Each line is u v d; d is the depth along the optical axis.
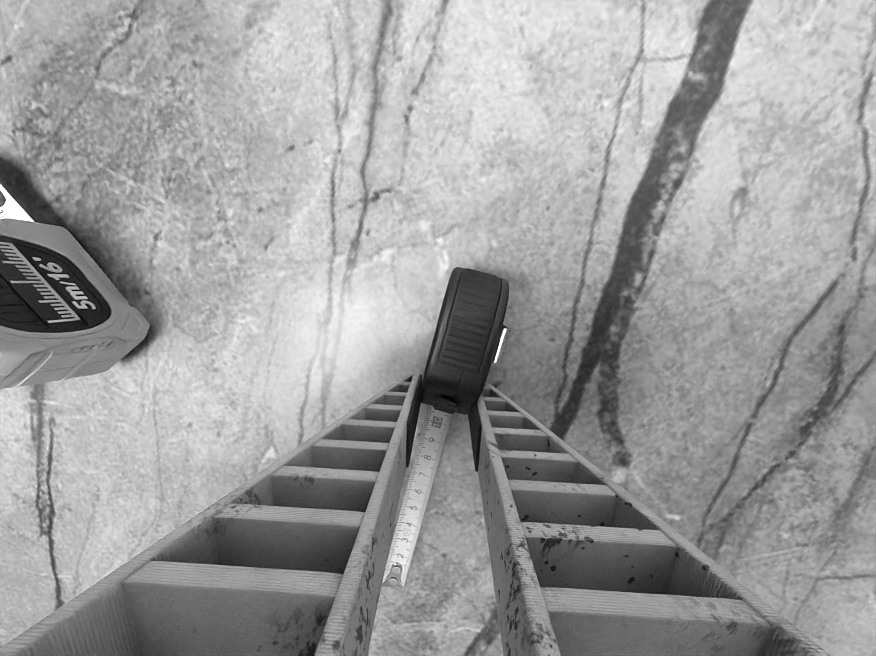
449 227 0.144
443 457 0.159
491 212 0.142
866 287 0.135
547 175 0.139
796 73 0.127
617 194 0.138
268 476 0.065
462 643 0.172
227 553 0.055
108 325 0.141
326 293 0.152
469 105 0.137
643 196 0.137
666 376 0.146
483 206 0.142
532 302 0.146
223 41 0.141
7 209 0.150
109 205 0.154
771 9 0.125
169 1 0.141
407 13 0.134
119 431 0.170
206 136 0.147
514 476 0.077
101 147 0.151
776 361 0.142
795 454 0.146
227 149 0.147
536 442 0.088
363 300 0.151
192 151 0.148
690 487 0.152
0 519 0.183
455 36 0.134
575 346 0.147
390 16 0.135
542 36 0.132
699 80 0.130
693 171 0.134
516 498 0.065
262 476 0.064
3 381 0.116
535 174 0.139
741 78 0.129
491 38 0.133
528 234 0.142
